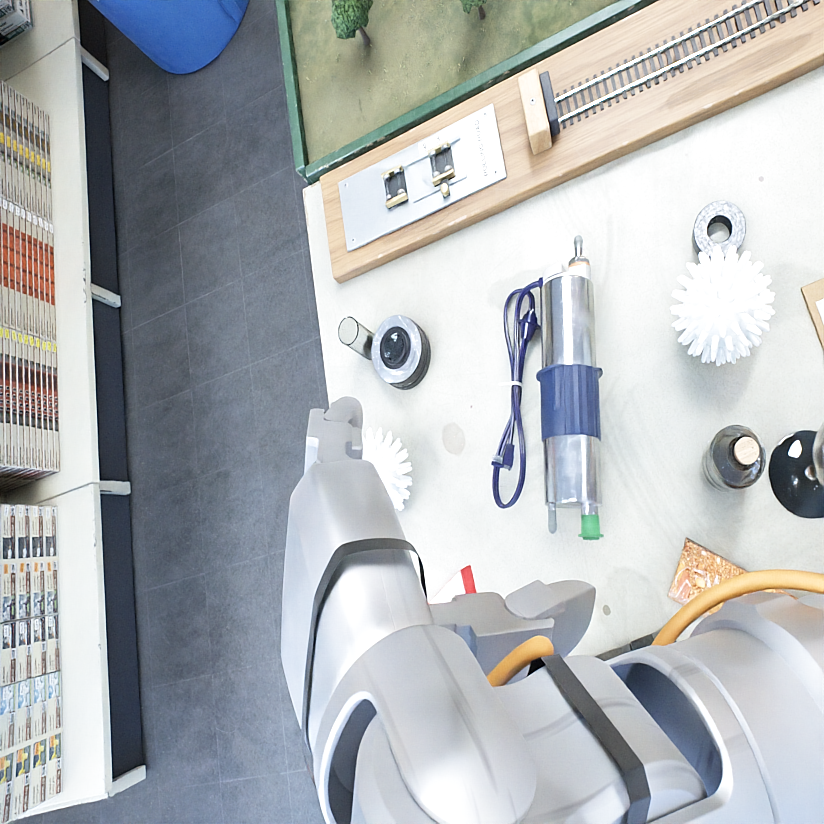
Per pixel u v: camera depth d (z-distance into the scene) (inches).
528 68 23.54
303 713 8.07
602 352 21.76
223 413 68.60
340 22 24.66
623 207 22.16
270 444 65.70
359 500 8.46
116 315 75.53
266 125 71.71
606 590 20.68
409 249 24.87
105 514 67.80
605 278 22.07
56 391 68.68
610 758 5.87
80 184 72.17
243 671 63.22
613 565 20.70
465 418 23.35
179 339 72.44
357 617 7.25
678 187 21.54
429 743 5.61
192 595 66.89
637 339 21.37
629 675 8.04
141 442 72.55
